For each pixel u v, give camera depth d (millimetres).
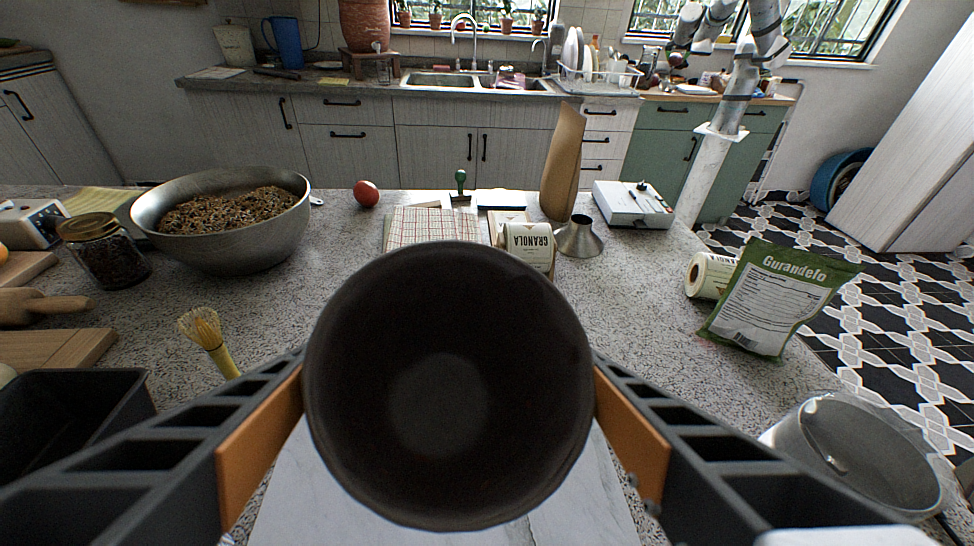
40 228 645
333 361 99
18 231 626
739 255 2452
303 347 99
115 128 2355
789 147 2876
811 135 2830
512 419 134
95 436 338
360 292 103
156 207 626
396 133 1983
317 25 2117
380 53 1901
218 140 1922
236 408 70
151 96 2263
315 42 2167
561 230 778
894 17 2399
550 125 2032
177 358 498
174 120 2358
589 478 404
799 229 2792
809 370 546
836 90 2631
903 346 1863
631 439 78
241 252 570
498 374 146
